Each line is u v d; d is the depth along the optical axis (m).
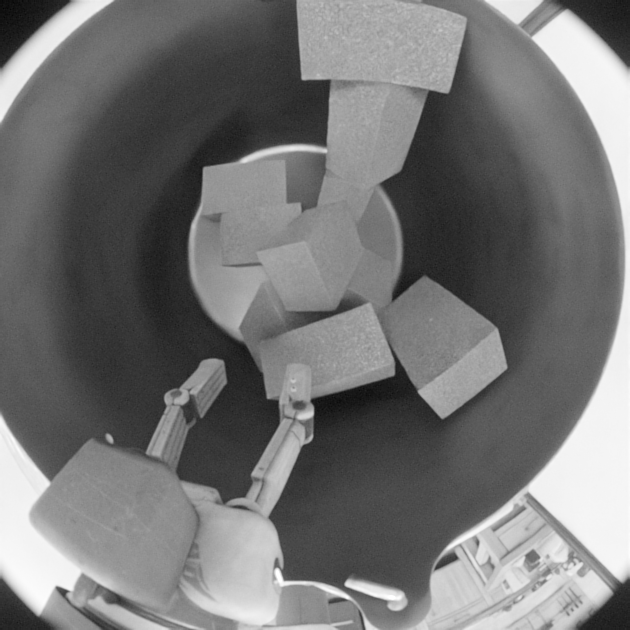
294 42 0.102
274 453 0.073
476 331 0.105
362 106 0.102
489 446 0.098
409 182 0.212
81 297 0.110
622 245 0.052
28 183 0.056
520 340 0.115
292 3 0.066
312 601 0.248
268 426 0.166
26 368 0.063
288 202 0.249
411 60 0.068
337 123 0.124
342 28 0.056
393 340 0.148
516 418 0.096
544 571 0.400
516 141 0.094
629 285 0.133
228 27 0.076
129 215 0.151
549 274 0.102
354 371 0.138
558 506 0.267
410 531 0.083
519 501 0.380
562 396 0.079
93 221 0.116
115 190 0.127
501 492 0.075
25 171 0.051
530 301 0.114
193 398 0.103
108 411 0.099
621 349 0.159
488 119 0.100
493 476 0.085
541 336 0.103
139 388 0.129
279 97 0.163
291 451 0.078
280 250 0.142
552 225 0.095
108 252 0.136
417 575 0.060
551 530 0.460
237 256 0.211
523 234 0.118
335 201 0.185
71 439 0.071
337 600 1.594
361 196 0.174
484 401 0.118
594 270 0.072
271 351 0.158
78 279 0.109
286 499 0.111
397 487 0.109
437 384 0.109
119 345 0.132
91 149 0.089
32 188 0.060
